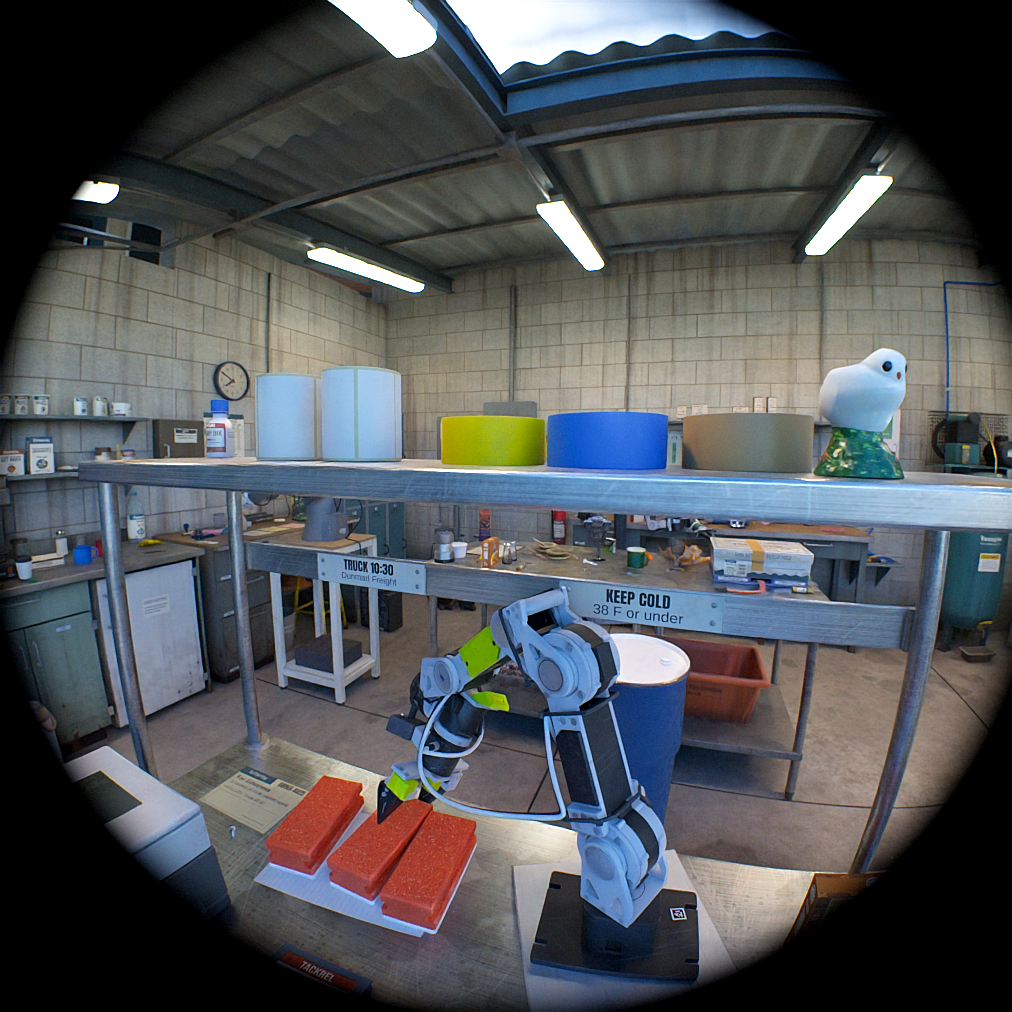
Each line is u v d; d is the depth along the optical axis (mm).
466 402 4708
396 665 3006
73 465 2162
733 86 1379
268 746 802
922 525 247
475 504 346
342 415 497
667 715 1468
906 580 3479
